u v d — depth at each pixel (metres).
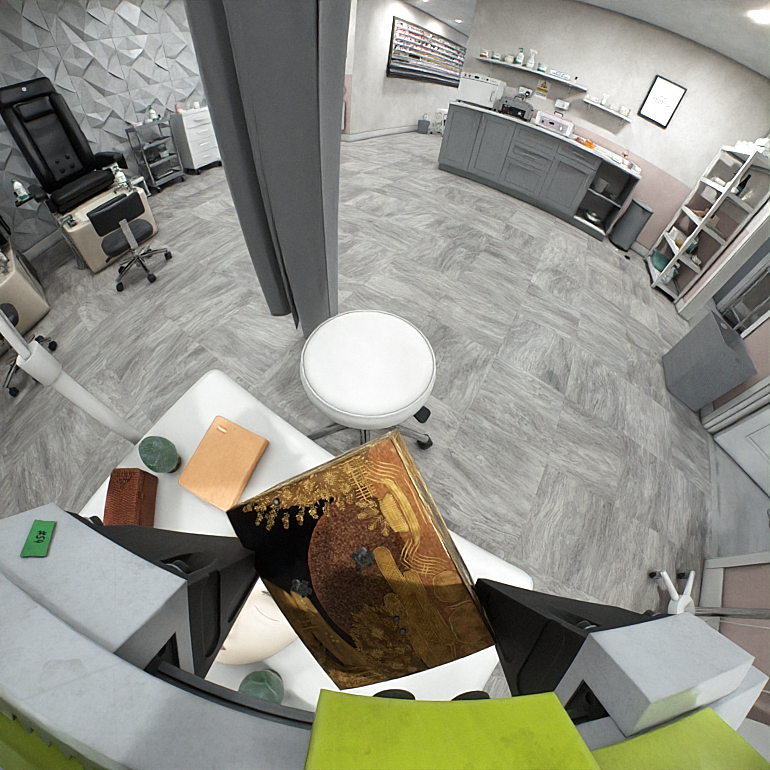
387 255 1.755
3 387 0.926
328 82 0.434
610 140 2.004
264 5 0.262
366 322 0.758
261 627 0.230
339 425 0.978
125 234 1.147
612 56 1.364
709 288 1.676
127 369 1.122
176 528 0.326
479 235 2.075
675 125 1.477
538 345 1.470
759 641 0.413
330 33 0.344
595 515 0.989
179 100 2.005
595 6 1.099
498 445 1.130
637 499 1.033
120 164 1.500
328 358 0.683
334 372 0.664
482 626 0.070
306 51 0.343
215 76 0.378
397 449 0.077
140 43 1.254
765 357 0.931
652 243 2.482
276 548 0.077
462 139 2.556
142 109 1.747
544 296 1.735
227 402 0.443
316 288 0.874
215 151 2.558
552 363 1.412
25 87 0.710
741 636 0.482
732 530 0.933
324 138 0.530
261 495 0.079
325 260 0.731
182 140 2.210
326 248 0.756
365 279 1.596
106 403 1.012
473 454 1.100
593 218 2.469
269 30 0.306
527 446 1.139
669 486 1.075
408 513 0.075
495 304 1.608
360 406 0.627
